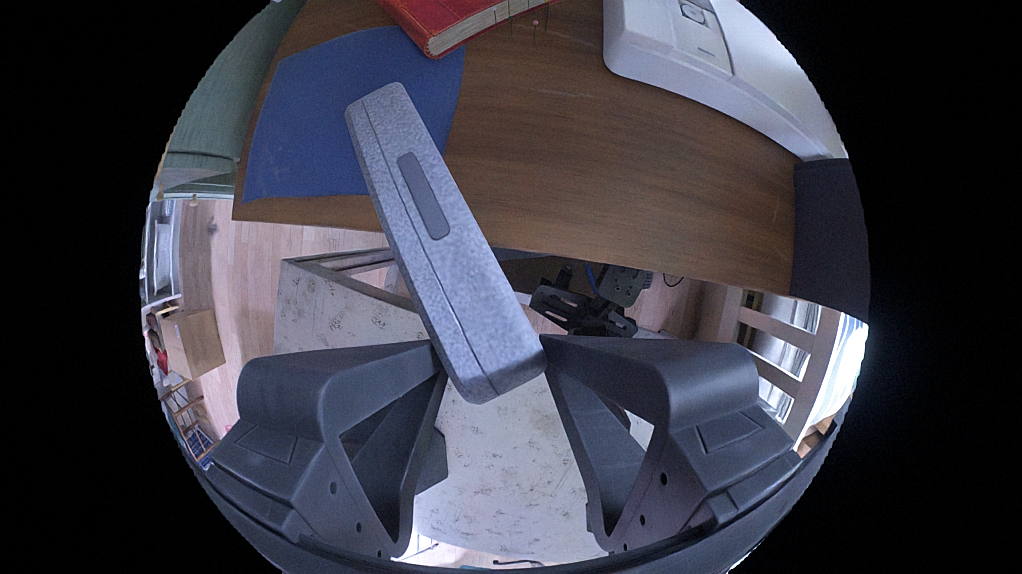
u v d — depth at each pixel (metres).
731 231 0.226
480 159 0.229
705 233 0.228
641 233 0.232
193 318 0.911
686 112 0.213
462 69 0.217
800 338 0.400
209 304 1.080
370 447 0.066
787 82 0.128
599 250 0.235
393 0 0.174
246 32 0.138
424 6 0.175
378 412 0.405
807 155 0.179
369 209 0.239
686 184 0.223
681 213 0.227
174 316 0.897
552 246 0.237
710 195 0.223
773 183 0.215
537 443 0.410
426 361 0.081
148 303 0.702
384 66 0.218
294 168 0.235
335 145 0.231
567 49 0.211
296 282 0.392
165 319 0.811
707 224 0.227
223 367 1.131
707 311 0.892
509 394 0.399
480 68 0.217
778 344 0.496
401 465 0.062
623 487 0.056
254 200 0.242
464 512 0.441
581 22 0.204
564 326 0.417
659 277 0.965
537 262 0.528
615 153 0.223
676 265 0.234
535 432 0.407
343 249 1.000
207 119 0.170
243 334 1.084
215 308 1.080
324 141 0.230
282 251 1.013
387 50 0.215
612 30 0.167
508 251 0.520
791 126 0.154
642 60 0.171
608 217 0.231
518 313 0.084
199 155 0.188
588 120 0.220
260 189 0.239
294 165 0.234
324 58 0.216
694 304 0.971
